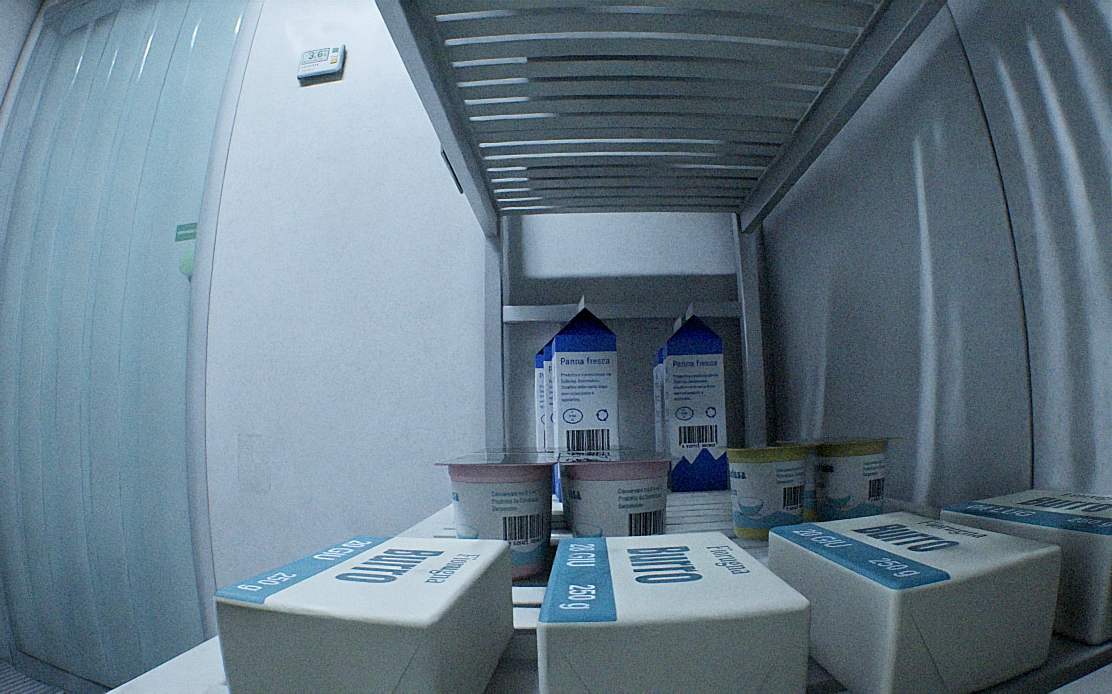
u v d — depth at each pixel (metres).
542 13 0.481
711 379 0.768
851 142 0.674
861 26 0.468
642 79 0.600
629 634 0.132
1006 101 0.365
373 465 1.039
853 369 0.721
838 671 0.158
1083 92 0.273
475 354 1.059
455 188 1.091
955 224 0.472
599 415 0.706
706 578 0.163
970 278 0.456
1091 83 0.262
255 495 1.033
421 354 1.059
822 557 0.181
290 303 1.070
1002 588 0.132
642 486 0.329
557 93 0.624
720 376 0.767
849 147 0.682
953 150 0.457
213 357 1.060
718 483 0.754
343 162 1.099
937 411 0.520
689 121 0.691
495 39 0.521
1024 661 0.129
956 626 0.130
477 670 0.164
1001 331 0.414
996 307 0.419
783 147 0.748
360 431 1.045
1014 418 0.396
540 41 0.523
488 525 0.324
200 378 1.053
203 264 1.077
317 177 1.096
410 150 1.100
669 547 0.211
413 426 1.046
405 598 0.146
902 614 0.131
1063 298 0.332
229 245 1.083
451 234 1.082
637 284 1.071
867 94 0.534
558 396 0.704
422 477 1.037
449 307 1.068
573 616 0.134
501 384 0.994
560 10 0.481
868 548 0.177
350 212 1.088
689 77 0.601
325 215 1.087
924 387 0.546
